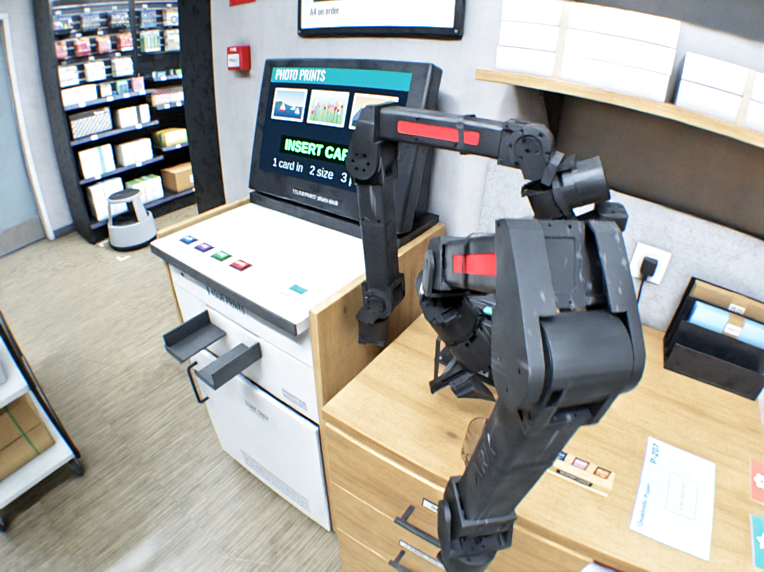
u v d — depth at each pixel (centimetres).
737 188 67.1
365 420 64.1
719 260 73.8
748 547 40.5
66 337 199.6
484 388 58.6
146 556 108.6
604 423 64.1
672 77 66.1
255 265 88.1
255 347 88.8
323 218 106.0
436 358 55.1
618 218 51.4
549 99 69.2
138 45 307.9
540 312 21.9
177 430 157.8
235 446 132.0
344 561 99.5
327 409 65.5
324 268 88.5
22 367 99.1
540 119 86.2
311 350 78.6
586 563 46.1
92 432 148.7
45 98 257.2
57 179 295.3
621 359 21.7
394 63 84.9
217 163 177.5
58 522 110.0
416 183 92.1
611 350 21.7
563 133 84.7
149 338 207.5
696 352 70.7
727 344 69.5
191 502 130.2
